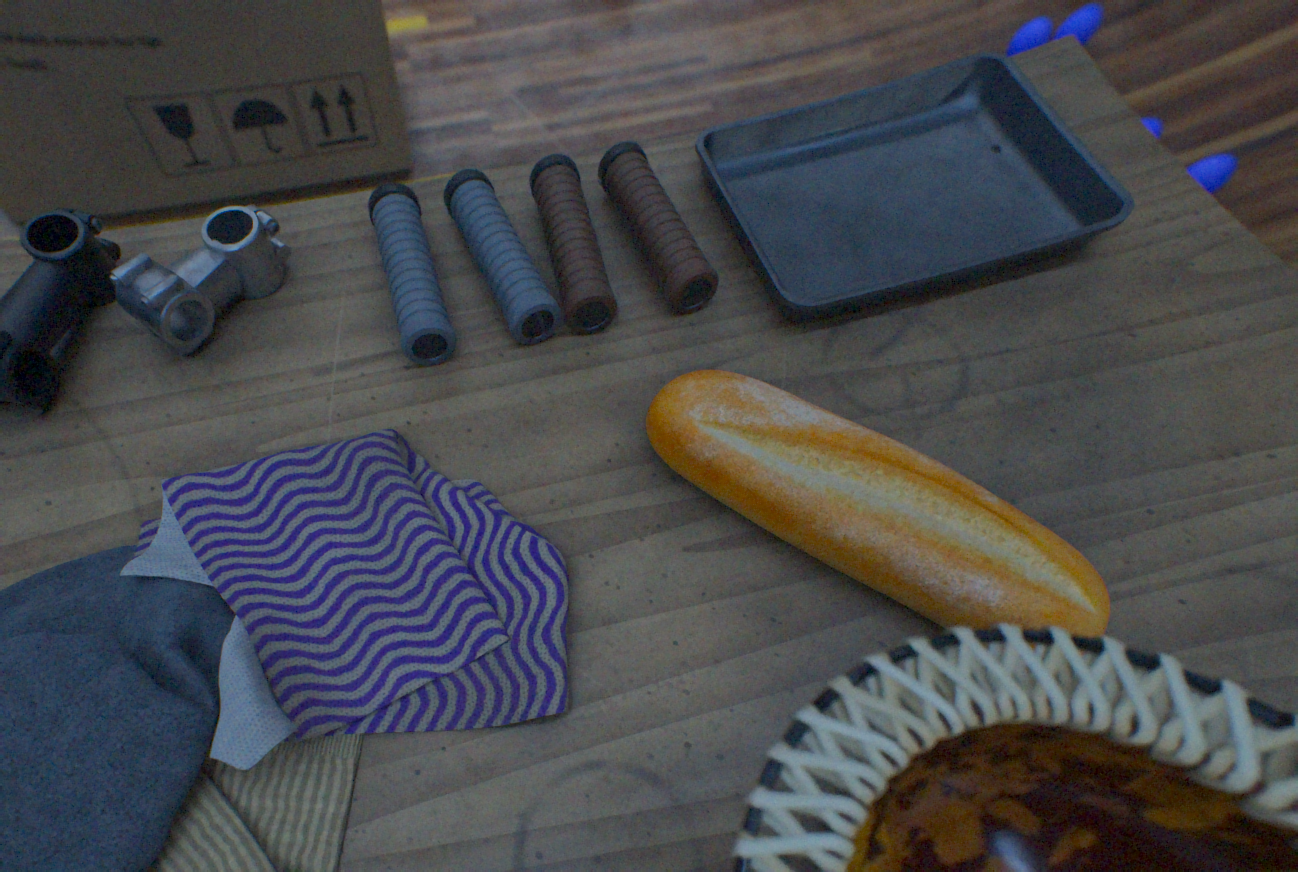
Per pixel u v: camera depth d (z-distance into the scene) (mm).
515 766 365
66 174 1685
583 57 2009
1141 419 446
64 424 455
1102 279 492
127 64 1541
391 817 355
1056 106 558
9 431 453
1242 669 382
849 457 376
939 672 216
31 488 436
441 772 364
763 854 190
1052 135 515
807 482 377
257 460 426
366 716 372
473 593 388
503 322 486
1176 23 1935
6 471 441
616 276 502
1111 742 216
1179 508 421
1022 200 520
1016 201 520
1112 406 450
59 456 445
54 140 1629
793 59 1987
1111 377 459
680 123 1894
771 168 540
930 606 373
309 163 1768
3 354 422
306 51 1574
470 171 497
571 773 363
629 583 406
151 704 326
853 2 2067
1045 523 418
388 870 346
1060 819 244
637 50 2017
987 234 509
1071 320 479
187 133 1657
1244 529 415
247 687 332
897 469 372
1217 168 1660
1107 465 433
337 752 364
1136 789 225
